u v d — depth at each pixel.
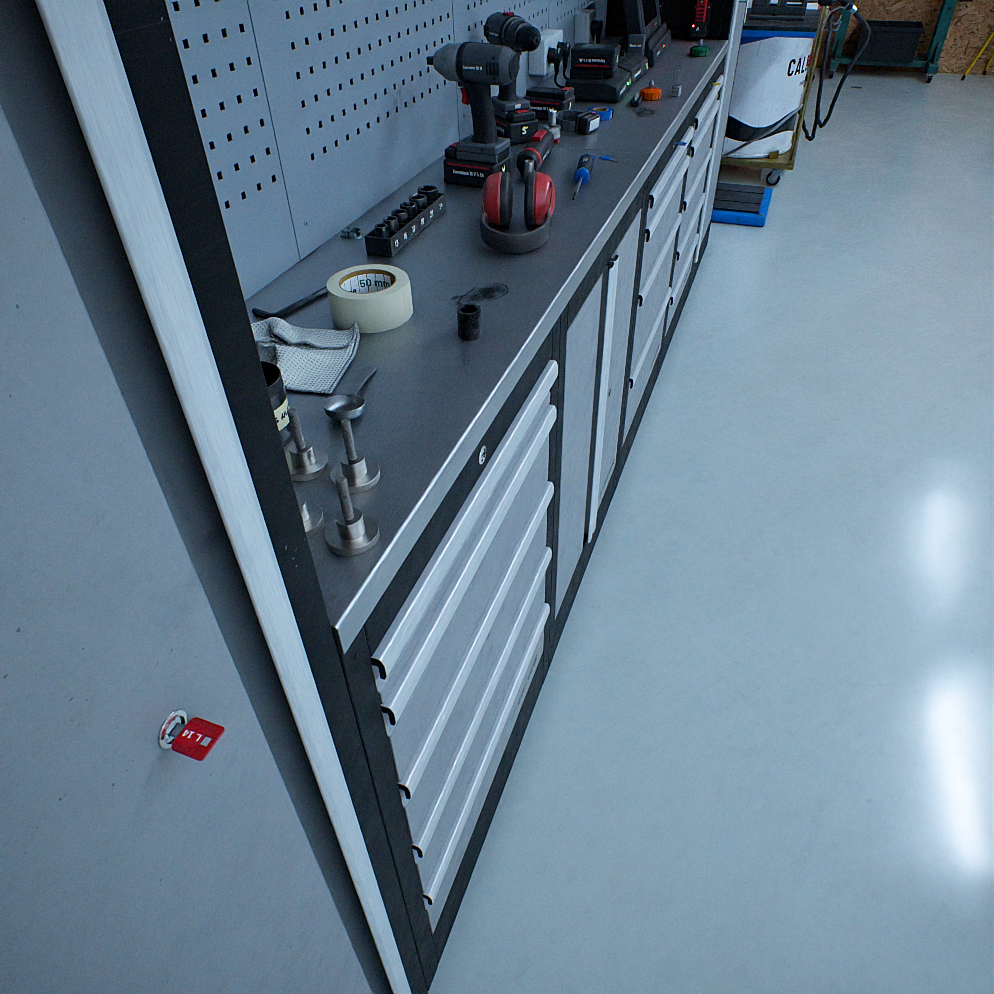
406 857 0.947
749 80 3.909
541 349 1.059
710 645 1.755
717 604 1.850
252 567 0.465
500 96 1.649
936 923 1.288
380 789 0.803
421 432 0.821
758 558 1.968
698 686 1.669
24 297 0.294
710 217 3.422
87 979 0.414
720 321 2.979
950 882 1.338
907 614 1.811
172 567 0.410
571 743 1.568
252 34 0.984
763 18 3.303
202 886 0.506
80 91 0.288
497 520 0.985
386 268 1.039
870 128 5.011
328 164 1.210
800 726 1.586
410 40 1.375
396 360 0.942
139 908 0.445
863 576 1.910
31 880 0.360
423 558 0.781
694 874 1.360
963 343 2.798
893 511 2.095
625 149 1.606
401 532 0.701
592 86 1.903
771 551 1.987
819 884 1.341
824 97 5.680
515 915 1.315
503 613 1.173
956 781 1.483
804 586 1.889
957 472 2.219
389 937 0.911
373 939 0.953
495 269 1.147
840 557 1.963
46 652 0.340
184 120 0.352
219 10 0.921
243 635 0.526
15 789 0.339
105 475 0.351
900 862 1.367
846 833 1.410
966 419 2.425
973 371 2.646
